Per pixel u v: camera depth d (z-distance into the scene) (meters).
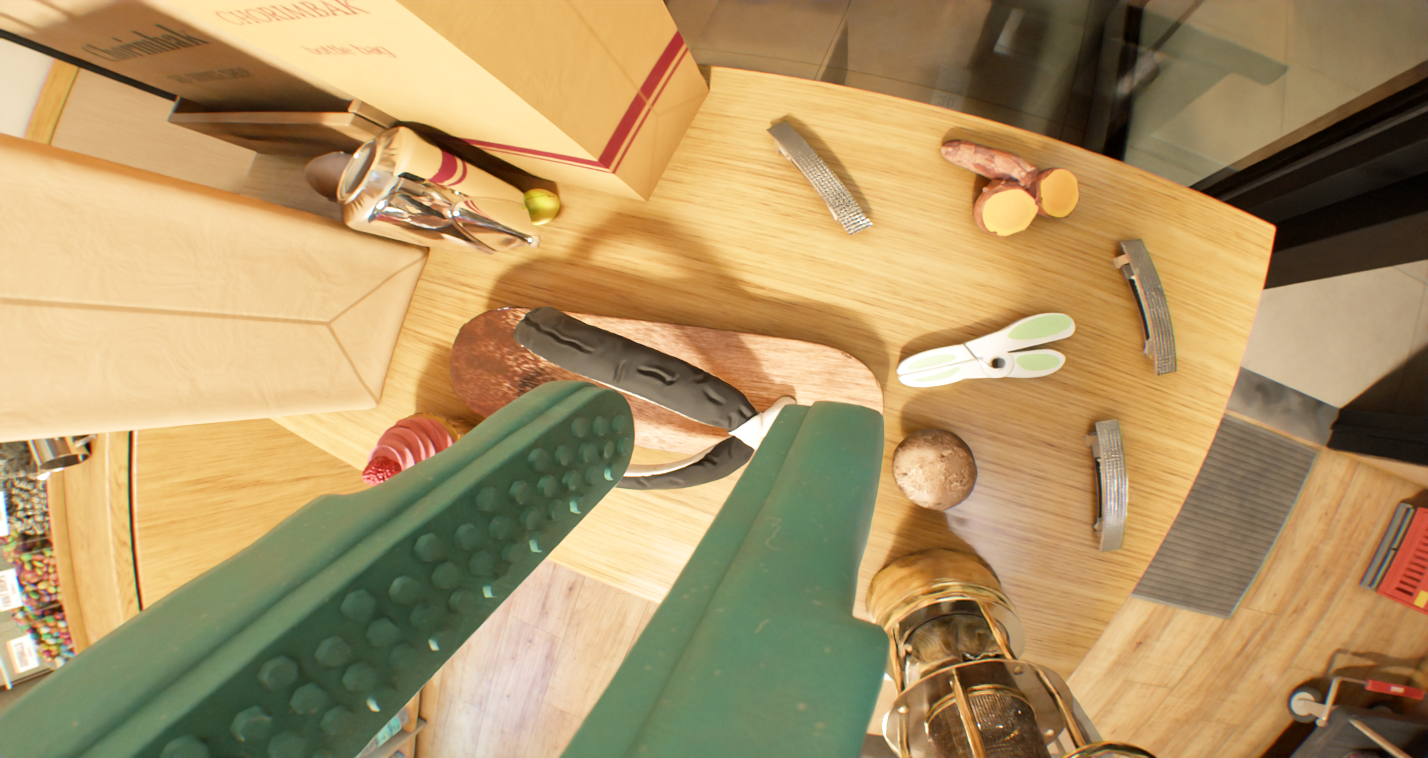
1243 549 0.936
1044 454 0.260
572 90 0.182
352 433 0.349
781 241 0.282
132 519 0.451
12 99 0.335
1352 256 0.224
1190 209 0.234
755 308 0.287
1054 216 0.239
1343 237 0.212
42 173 0.100
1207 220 0.232
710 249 0.290
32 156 0.095
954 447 0.245
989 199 0.235
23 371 0.117
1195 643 0.964
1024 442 0.262
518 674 1.330
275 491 0.680
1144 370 0.246
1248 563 0.932
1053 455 0.259
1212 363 0.237
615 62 0.193
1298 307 0.889
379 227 0.233
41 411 0.126
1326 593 0.878
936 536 0.273
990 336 0.253
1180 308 0.240
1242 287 0.230
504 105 0.172
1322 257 0.245
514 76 0.151
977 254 0.262
